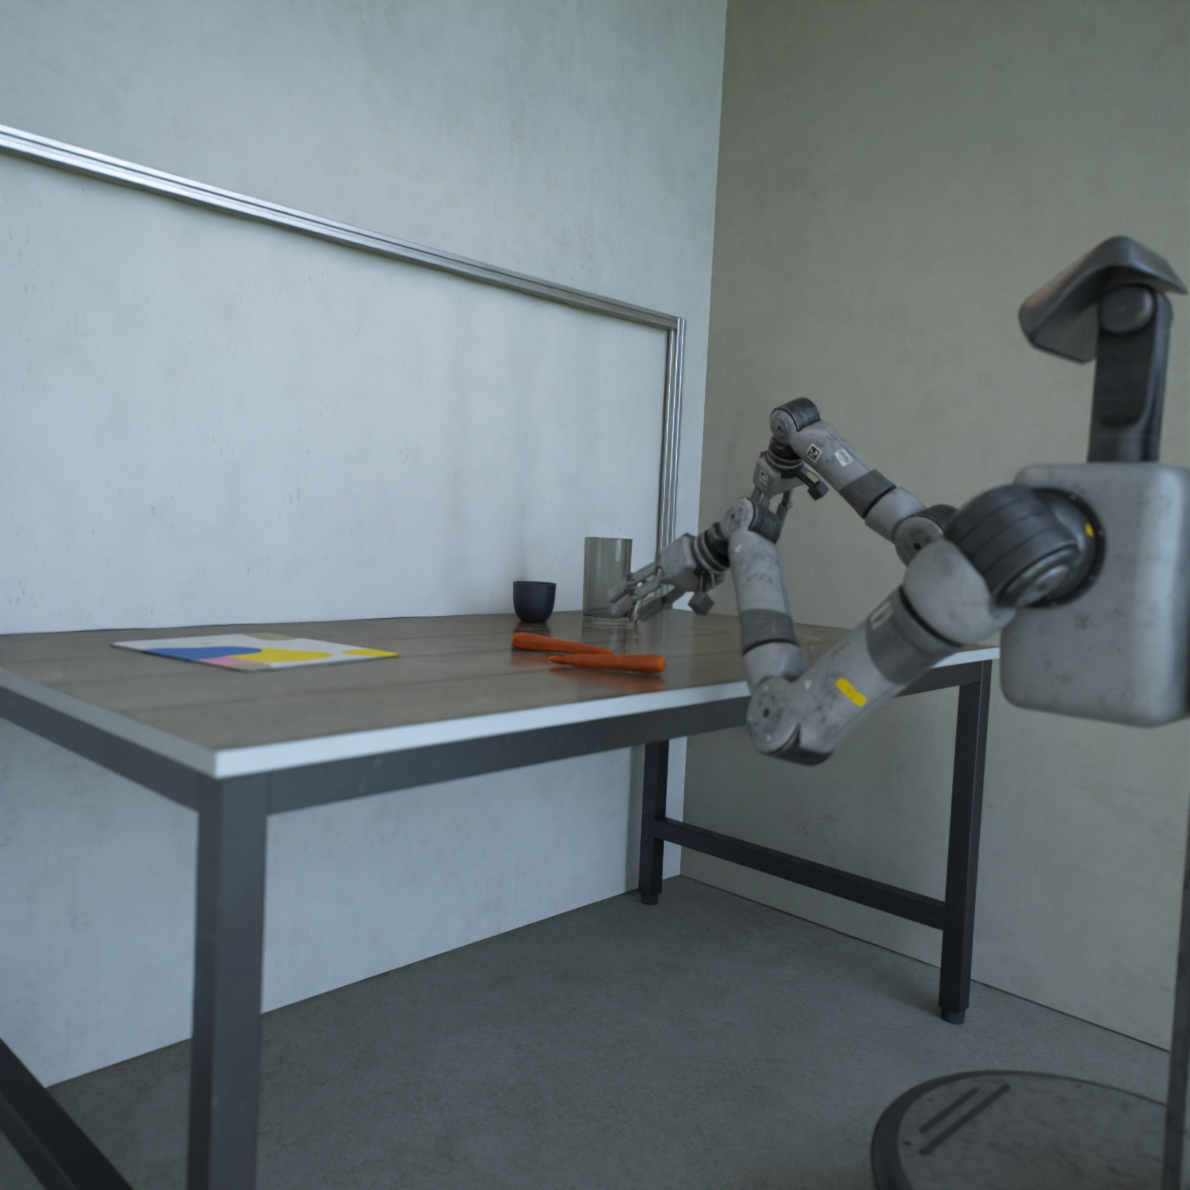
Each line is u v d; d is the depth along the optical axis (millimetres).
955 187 2300
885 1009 2147
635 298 2576
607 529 2528
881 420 2434
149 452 1703
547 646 1638
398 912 2212
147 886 1821
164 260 1697
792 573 2615
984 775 2277
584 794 2594
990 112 2244
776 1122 1722
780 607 1300
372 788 1014
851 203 2481
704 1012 2093
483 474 2223
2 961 1667
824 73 2527
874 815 2467
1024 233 2196
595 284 2473
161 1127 1638
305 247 1878
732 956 2370
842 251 2500
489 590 2259
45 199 1569
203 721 1007
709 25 2688
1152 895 2047
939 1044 2013
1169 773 2021
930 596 1021
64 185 1588
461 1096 1754
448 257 2059
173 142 1749
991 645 2260
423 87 2088
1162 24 2012
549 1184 1536
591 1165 1585
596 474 2489
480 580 2242
